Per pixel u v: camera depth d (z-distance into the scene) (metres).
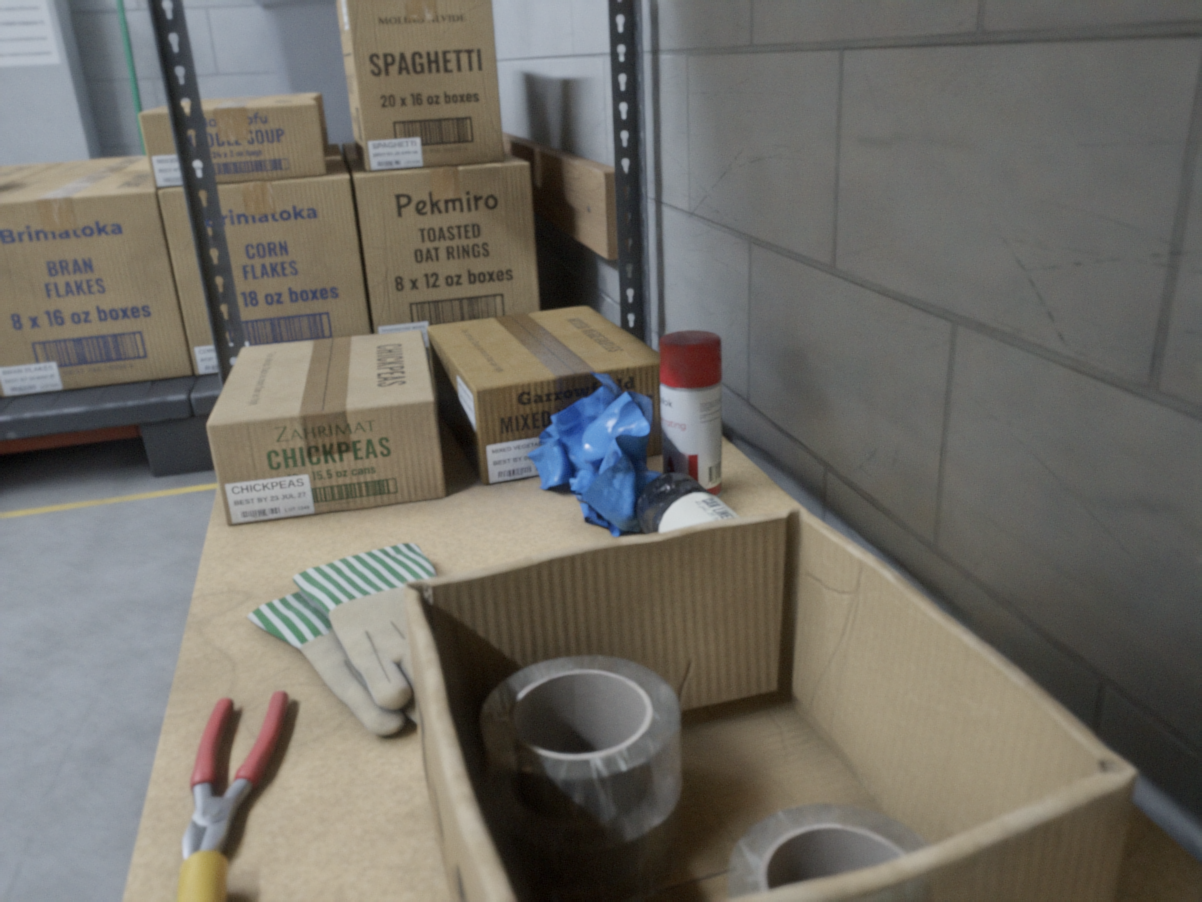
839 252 0.947
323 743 0.717
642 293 1.518
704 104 1.226
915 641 0.559
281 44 2.446
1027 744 0.475
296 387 1.127
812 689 0.670
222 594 0.930
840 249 0.944
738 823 0.613
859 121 0.879
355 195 1.675
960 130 0.742
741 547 0.664
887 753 0.592
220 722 0.726
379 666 0.745
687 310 1.394
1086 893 0.427
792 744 0.680
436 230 1.697
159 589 1.280
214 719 0.728
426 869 0.600
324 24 2.452
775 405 1.143
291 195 1.615
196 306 1.634
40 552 1.397
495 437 1.119
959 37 0.728
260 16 3.251
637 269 1.503
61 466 1.706
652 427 1.181
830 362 0.996
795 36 0.973
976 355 0.761
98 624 1.205
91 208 1.548
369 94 1.627
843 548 0.619
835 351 0.983
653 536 0.643
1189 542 0.585
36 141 3.030
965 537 0.809
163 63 1.247
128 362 1.640
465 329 1.336
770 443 1.173
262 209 1.610
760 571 0.673
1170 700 0.617
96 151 3.194
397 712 0.721
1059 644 0.713
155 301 1.619
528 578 0.621
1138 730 0.648
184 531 1.439
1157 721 0.630
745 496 1.079
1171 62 0.551
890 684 0.587
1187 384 0.571
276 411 1.051
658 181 1.439
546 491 1.116
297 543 1.023
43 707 1.050
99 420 1.561
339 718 0.744
